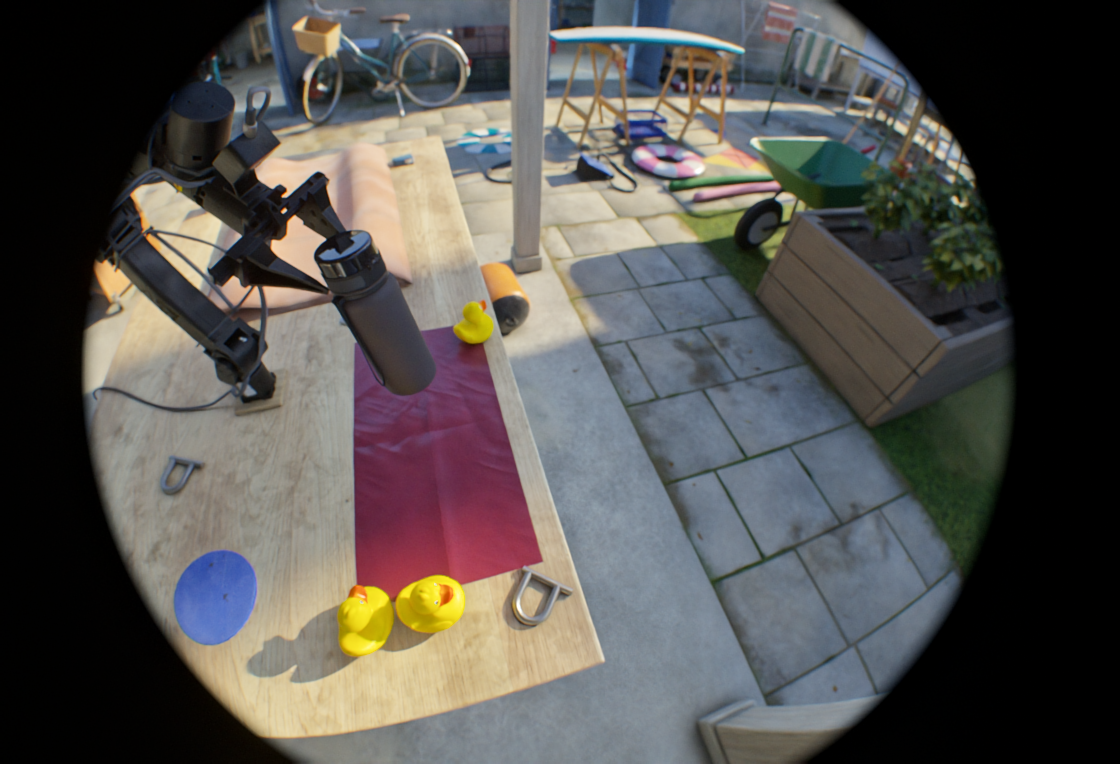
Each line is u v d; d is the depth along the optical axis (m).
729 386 1.741
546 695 1.012
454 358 0.764
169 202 2.680
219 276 0.341
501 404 0.702
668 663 1.071
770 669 1.056
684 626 1.136
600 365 1.785
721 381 1.757
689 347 1.881
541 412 1.608
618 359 1.813
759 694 1.013
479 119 3.763
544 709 0.990
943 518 1.353
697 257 2.372
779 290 1.975
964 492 1.423
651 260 2.325
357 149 1.263
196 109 0.284
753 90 5.356
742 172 3.263
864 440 1.583
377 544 0.539
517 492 0.599
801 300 1.853
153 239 1.996
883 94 5.900
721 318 2.027
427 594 0.432
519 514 0.578
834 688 1.005
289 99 3.788
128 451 0.593
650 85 4.856
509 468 0.624
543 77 1.505
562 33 2.903
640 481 1.437
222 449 0.614
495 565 0.531
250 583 0.380
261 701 0.400
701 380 1.754
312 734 0.386
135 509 0.530
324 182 0.396
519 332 1.895
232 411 0.663
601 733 0.956
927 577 1.208
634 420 1.604
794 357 1.871
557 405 1.634
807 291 1.808
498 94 4.353
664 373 1.771
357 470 0.608
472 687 0.439
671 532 1.322
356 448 0.632
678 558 1.267
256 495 0.570
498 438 0.657
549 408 1.623
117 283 1.837
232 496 0.566
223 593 0.368
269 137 0.309
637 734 0.955
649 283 2.184
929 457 1.535
